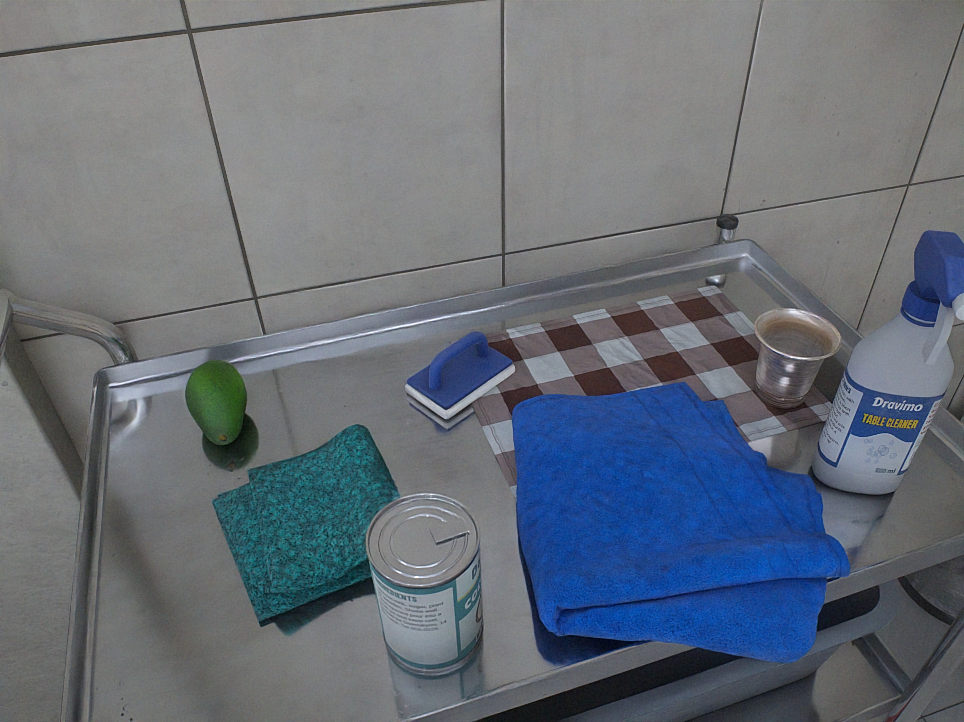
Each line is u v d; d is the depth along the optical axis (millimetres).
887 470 640
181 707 532
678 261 939
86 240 793
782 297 895
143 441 736
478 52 789
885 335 578
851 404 612
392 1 734
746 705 840
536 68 817
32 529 935
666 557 571
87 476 672
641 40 830
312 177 822
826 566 548
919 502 656
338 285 916
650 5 808
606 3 794
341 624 581
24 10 651
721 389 773
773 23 861
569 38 806
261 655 562
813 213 1059
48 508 922
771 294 900
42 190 749
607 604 546
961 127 1037
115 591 606
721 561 550
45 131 716
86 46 683
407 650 536
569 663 552
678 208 987
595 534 593
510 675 546
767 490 630
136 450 727
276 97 759
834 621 854
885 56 930
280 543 612
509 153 871
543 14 783
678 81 874
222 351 817
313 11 719
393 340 849
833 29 887
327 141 802
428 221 896
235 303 892
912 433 611
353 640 570
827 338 725
